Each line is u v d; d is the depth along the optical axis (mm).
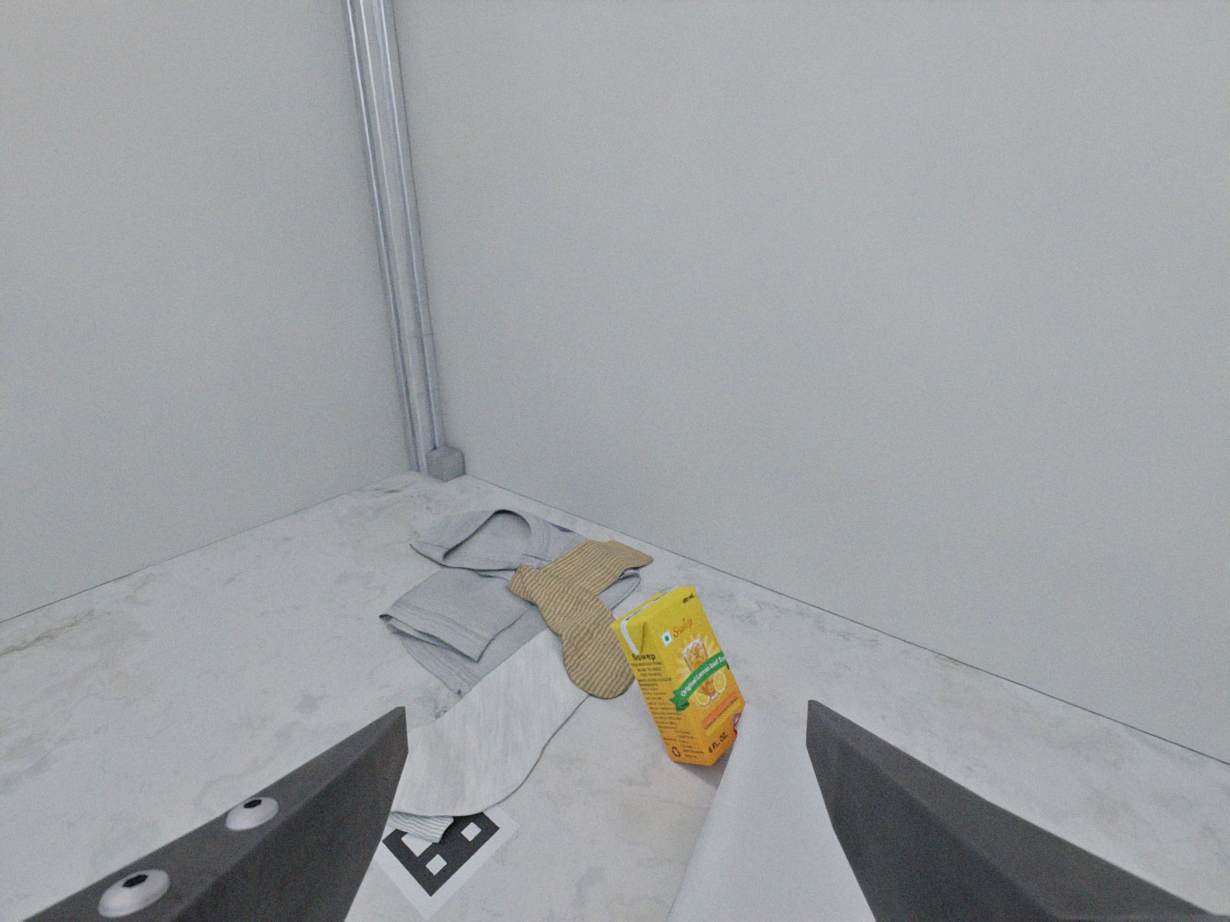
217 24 564
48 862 340
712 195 498
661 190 525
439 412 833
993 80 366
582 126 554
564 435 699
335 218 694
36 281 506
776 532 563
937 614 492
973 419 431
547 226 617
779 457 536
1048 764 402
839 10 403
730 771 326
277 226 647
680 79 484
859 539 514
